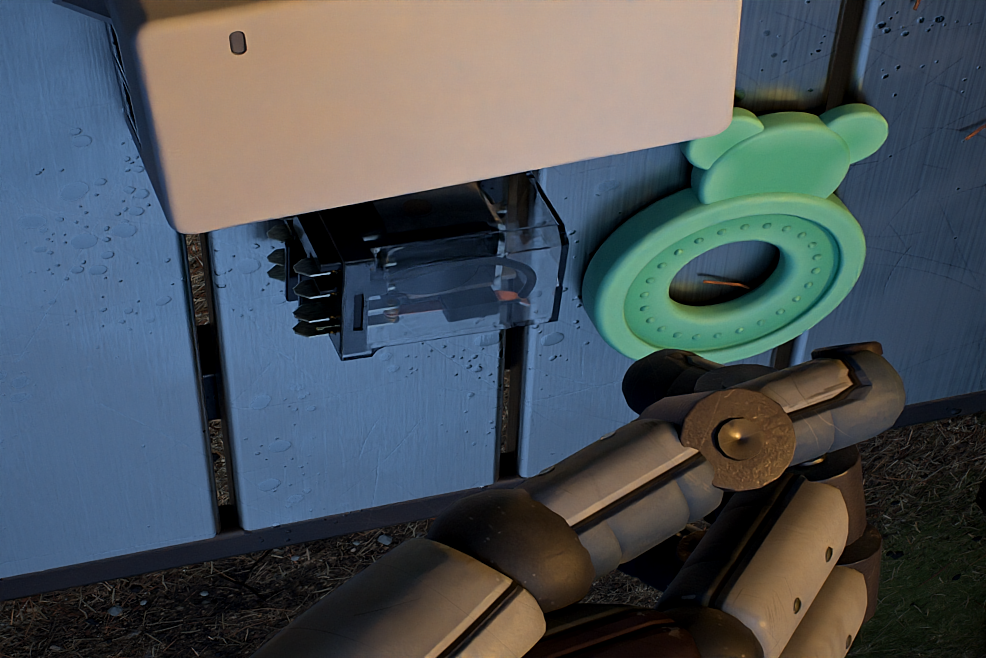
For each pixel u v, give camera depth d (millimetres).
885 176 549
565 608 242
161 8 401
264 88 416
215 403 563
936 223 570
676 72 444
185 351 526
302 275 479
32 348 510
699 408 249
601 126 450
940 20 511
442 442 583
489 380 568
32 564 574
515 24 421
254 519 586
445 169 447
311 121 426
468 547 239
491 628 232
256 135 425
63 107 456
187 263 504
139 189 480
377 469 584
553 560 239
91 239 488
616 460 246
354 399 558
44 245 485
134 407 536
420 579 235
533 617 236
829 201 535
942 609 2227
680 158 522
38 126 458
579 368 575
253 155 429
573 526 242
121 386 529
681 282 559
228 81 412
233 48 406
